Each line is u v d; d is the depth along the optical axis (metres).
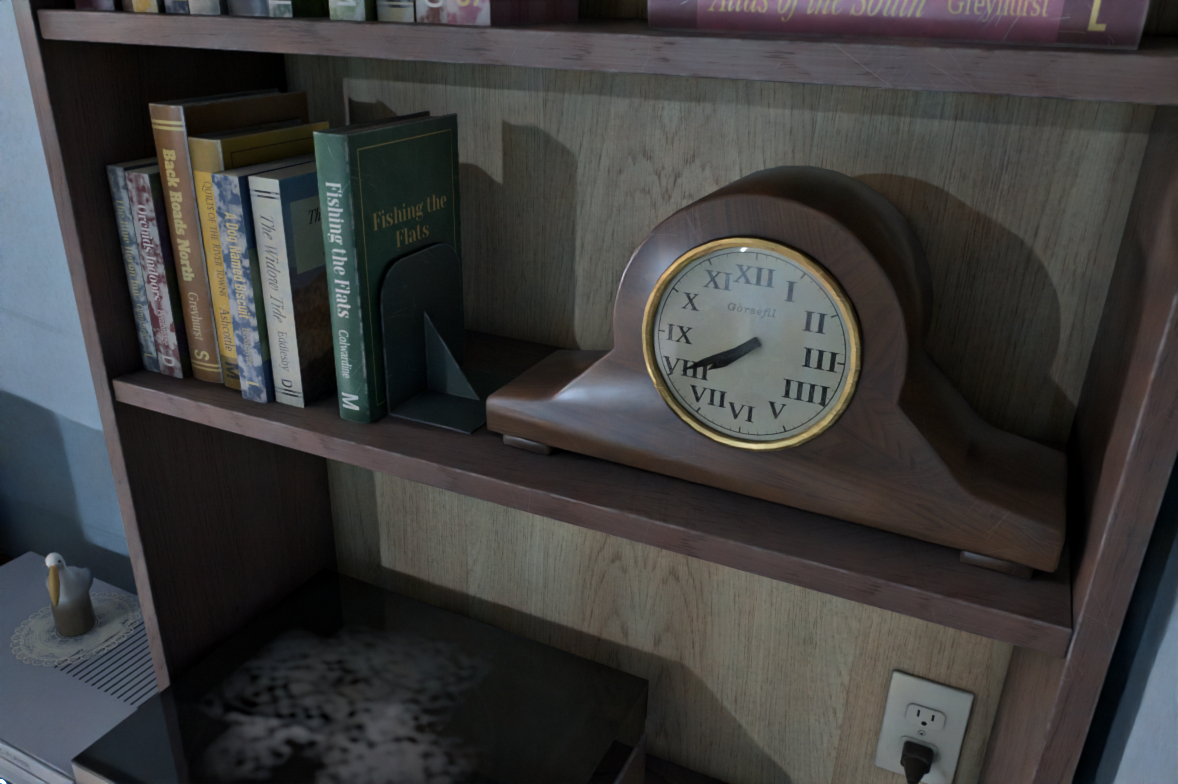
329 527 1.094
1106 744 0.552
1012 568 0.534
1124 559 0.464
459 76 0.810
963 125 0.652
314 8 0.620
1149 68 0.390
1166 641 0.468
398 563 1.074
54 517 1.404
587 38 0.491
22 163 1.139
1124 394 0.490
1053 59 0.403
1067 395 0.687
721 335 0.558
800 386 0.547
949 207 0.676
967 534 0.533
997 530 0.524
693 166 0.748
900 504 0.545
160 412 0.831
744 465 0.584
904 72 0.431
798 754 0.920
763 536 0.572
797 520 0.590
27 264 1.208
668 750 0.995
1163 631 0.477
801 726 0.906
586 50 0.493
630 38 0.481
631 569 0.927
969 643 0.795
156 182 0.720
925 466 0.530
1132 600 0.564
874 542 0.568
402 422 0.711
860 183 0.587
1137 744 0.482
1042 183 0.644
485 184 0.839
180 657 0.912
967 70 0.419
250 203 0.680
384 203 0.672
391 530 1.059
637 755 0.903
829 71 0.445
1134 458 0.444
